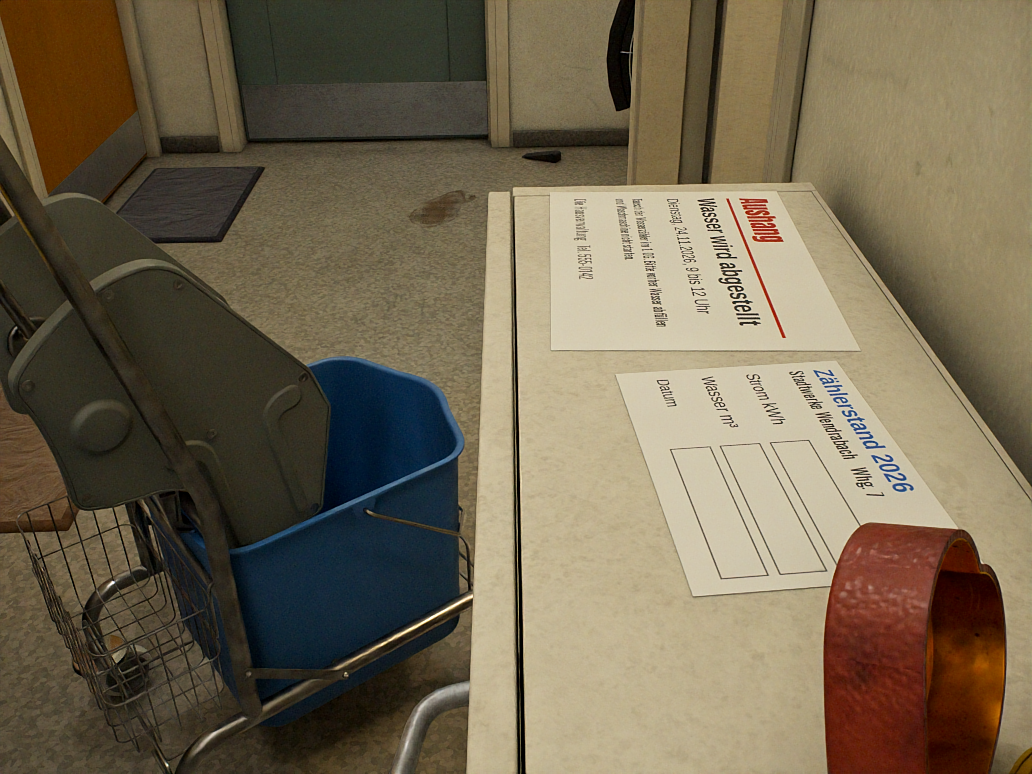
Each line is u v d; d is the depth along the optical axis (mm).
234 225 2869
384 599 1230
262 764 1319
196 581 1099
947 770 249
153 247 1122
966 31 482
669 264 572
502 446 427
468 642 1495
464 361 2196
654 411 444
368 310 2409
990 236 461
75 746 1348
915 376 466
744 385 461
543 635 332
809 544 367
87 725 1377
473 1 3243
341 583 1172
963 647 265
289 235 2802
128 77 3224
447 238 2765
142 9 3184
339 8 3254
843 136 662
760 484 398
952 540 221
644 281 554
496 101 3325
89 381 911
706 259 577
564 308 529
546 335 506
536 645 329
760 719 302
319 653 1201
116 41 3131
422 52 3326
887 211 587
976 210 474
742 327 508
